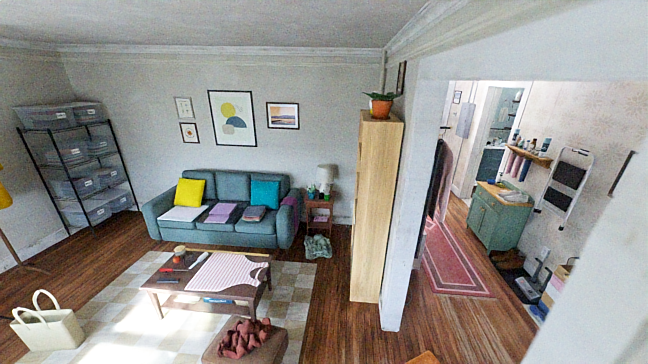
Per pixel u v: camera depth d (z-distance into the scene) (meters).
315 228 3.767
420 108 1.457
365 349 2.085
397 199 1.958
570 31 0.449
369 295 2.488
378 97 1.800
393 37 2.141
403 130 1.879
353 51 2.916
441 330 2.260
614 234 0.357
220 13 1.476
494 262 3.124
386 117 1.916
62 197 3.365
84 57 3.232
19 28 2.128
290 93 3.190
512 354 2.073
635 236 0.332
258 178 3.400
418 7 1.267
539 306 2.492
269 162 3.603
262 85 3.180
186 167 3.754
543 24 0.515
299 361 1.985
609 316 0.358
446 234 3.683
